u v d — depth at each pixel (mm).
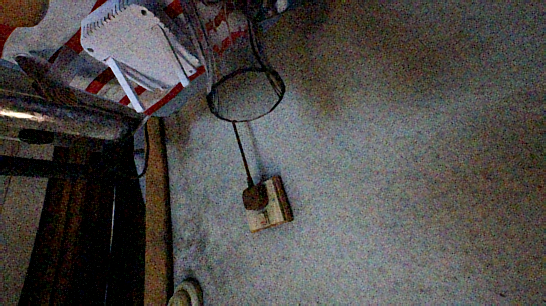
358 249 287
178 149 588
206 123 539
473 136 248
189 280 446
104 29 249
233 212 426
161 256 501
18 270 957
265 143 413
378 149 296
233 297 386
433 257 246
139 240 1528
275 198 341
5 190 1044
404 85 295
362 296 276
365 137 308
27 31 267
